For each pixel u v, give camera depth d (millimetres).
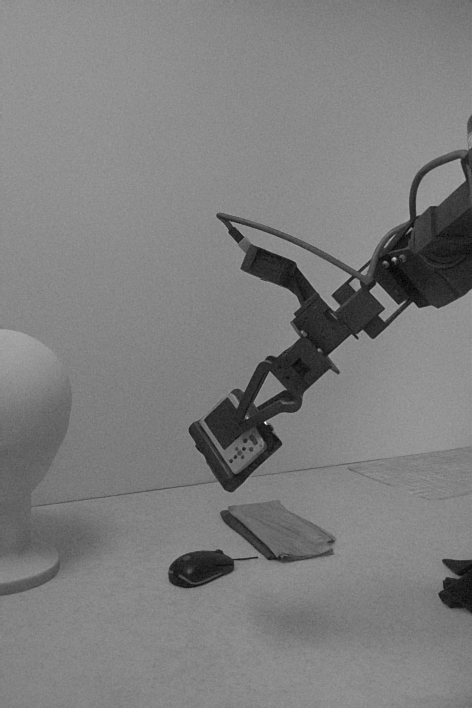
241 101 1208
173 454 1212
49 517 1051
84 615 747
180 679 631
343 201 1337
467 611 777
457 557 932
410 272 578
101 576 846
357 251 1366
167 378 1191
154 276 1161
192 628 725
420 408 1493
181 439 1216
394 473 1336
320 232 1318
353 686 627
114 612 755
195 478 1238
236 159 1215
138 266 1145
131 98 1111
